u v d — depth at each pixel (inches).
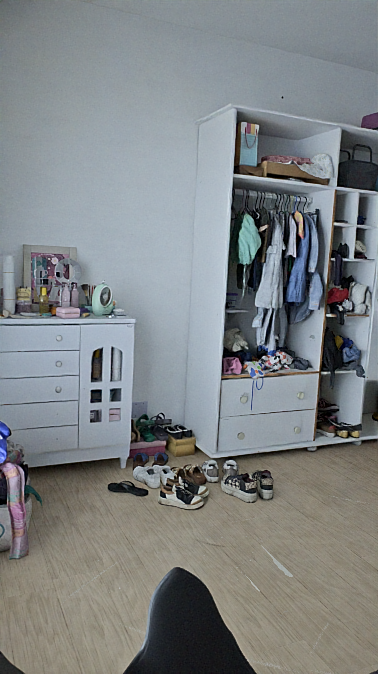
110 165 133.34
